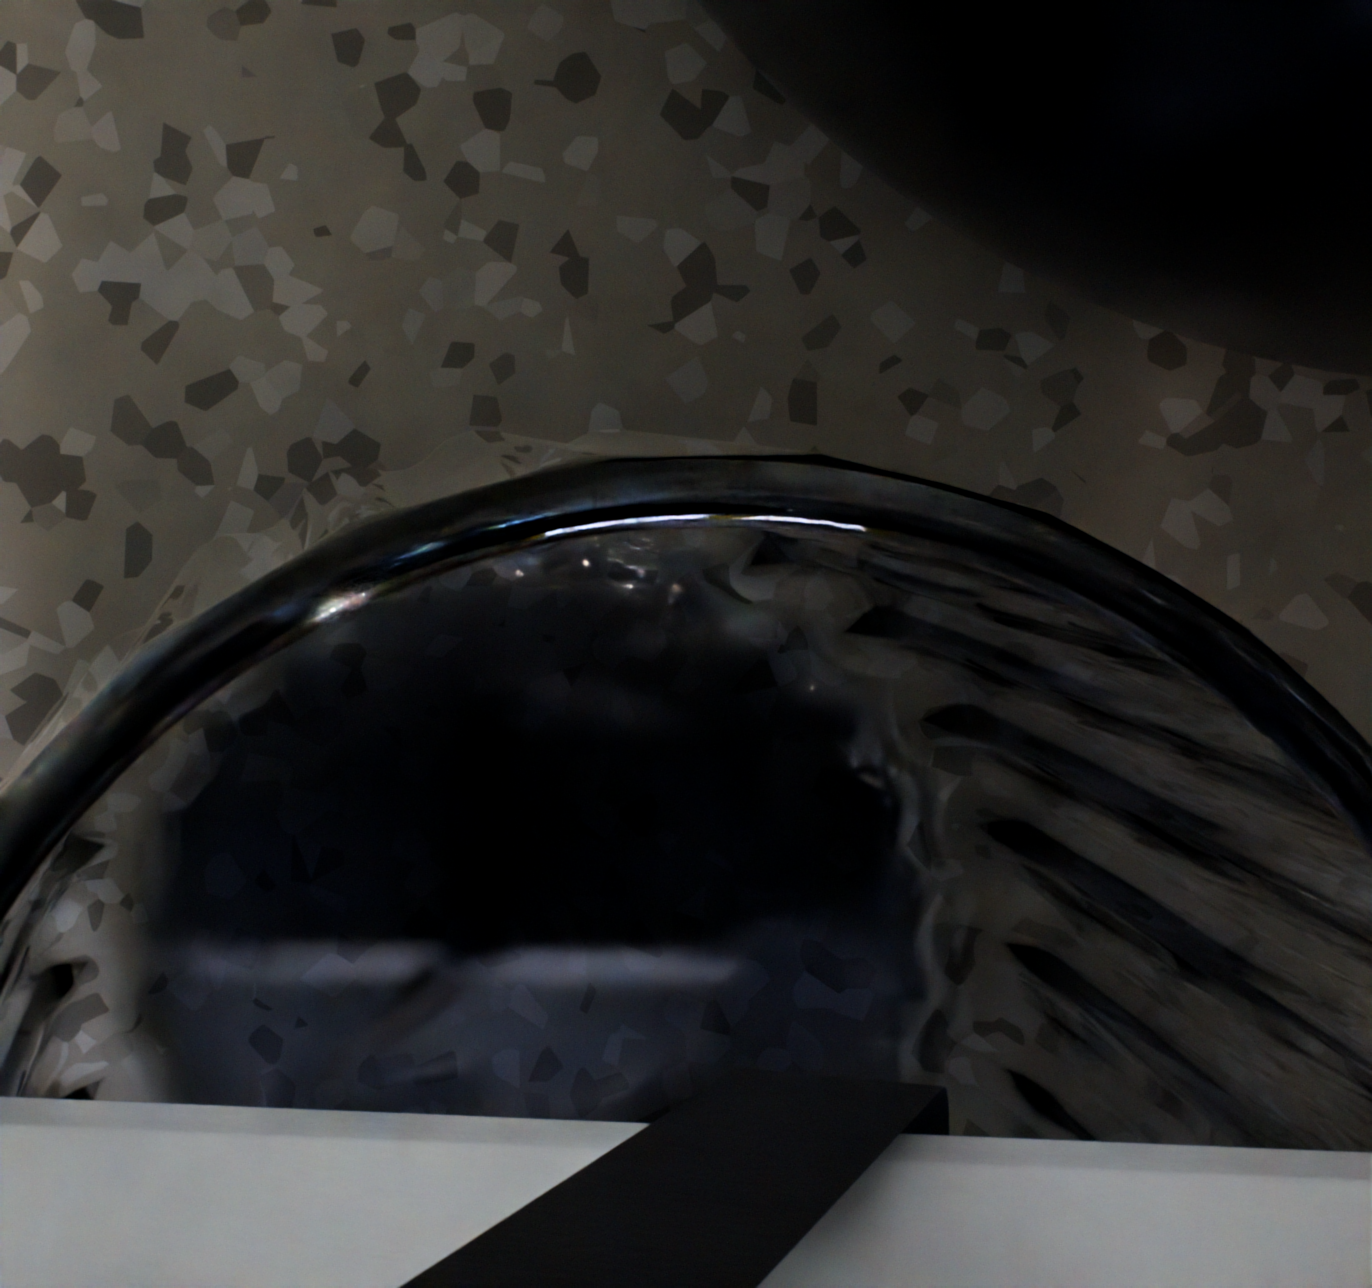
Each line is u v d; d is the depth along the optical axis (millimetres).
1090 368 240
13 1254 101
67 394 234
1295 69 183
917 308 239
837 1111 108
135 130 233
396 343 236
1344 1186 109
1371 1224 106
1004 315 239
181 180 233
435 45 234
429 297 236
